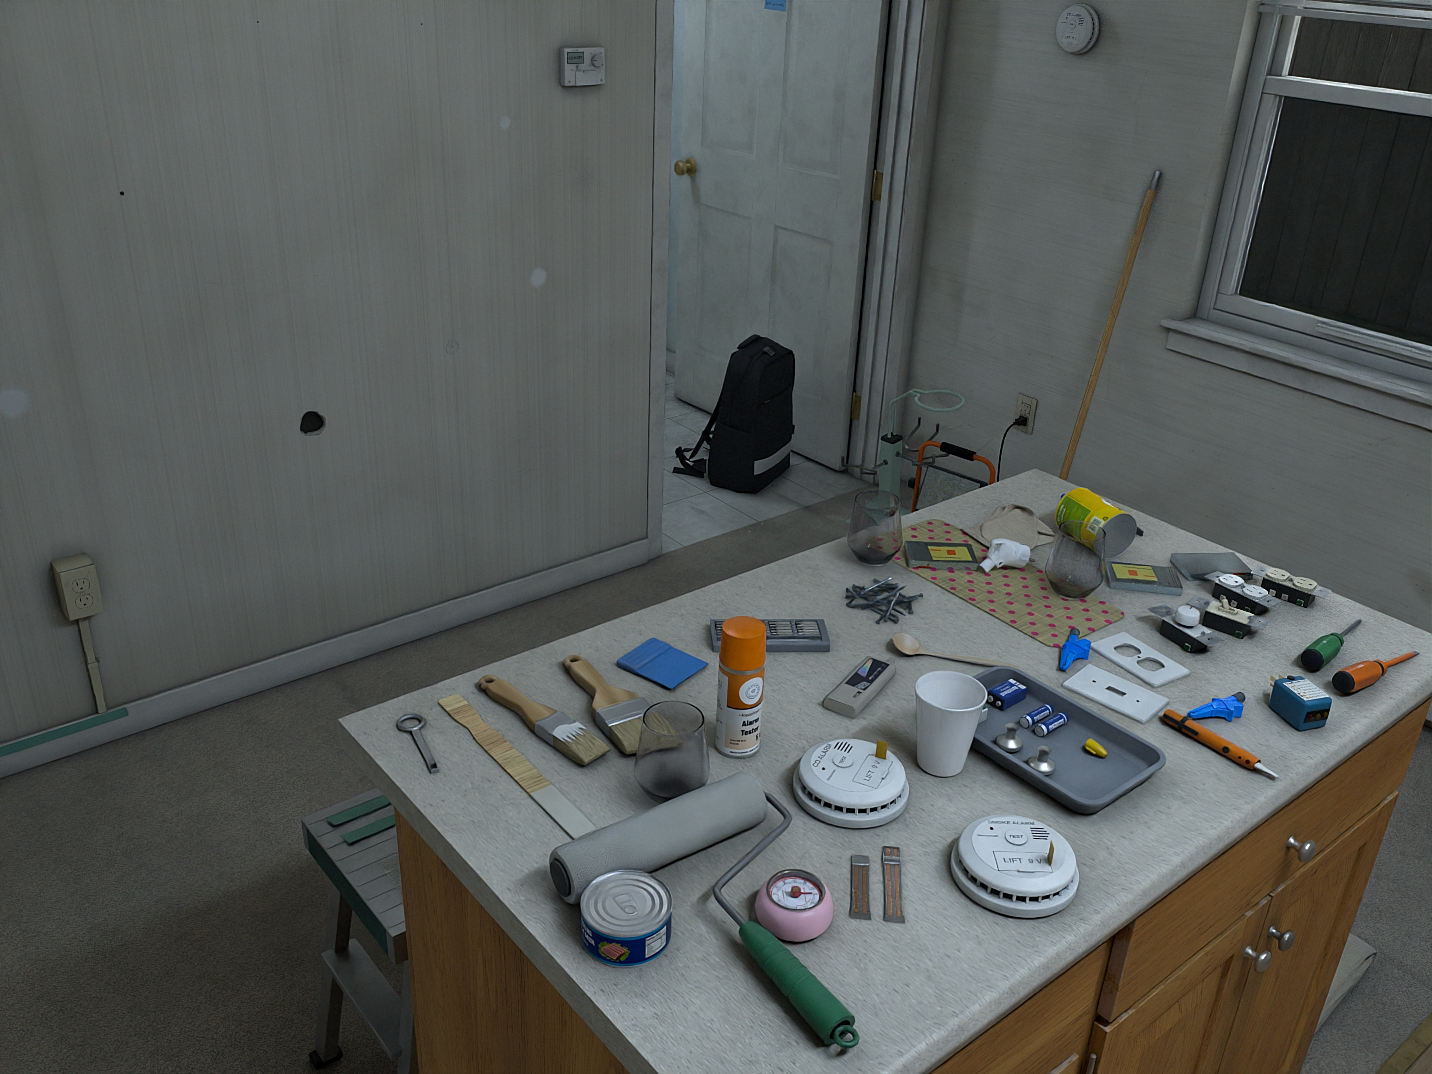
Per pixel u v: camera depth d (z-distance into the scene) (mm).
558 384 3335
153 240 2550
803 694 1553
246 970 2300
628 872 1201
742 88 4281
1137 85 3355
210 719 2981
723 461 4230
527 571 3506
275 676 3098
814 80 4029
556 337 3274
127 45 2390
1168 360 3494
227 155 2581
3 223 2368
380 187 2816
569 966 1142
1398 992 2375
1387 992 2374
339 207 2773
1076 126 3529
